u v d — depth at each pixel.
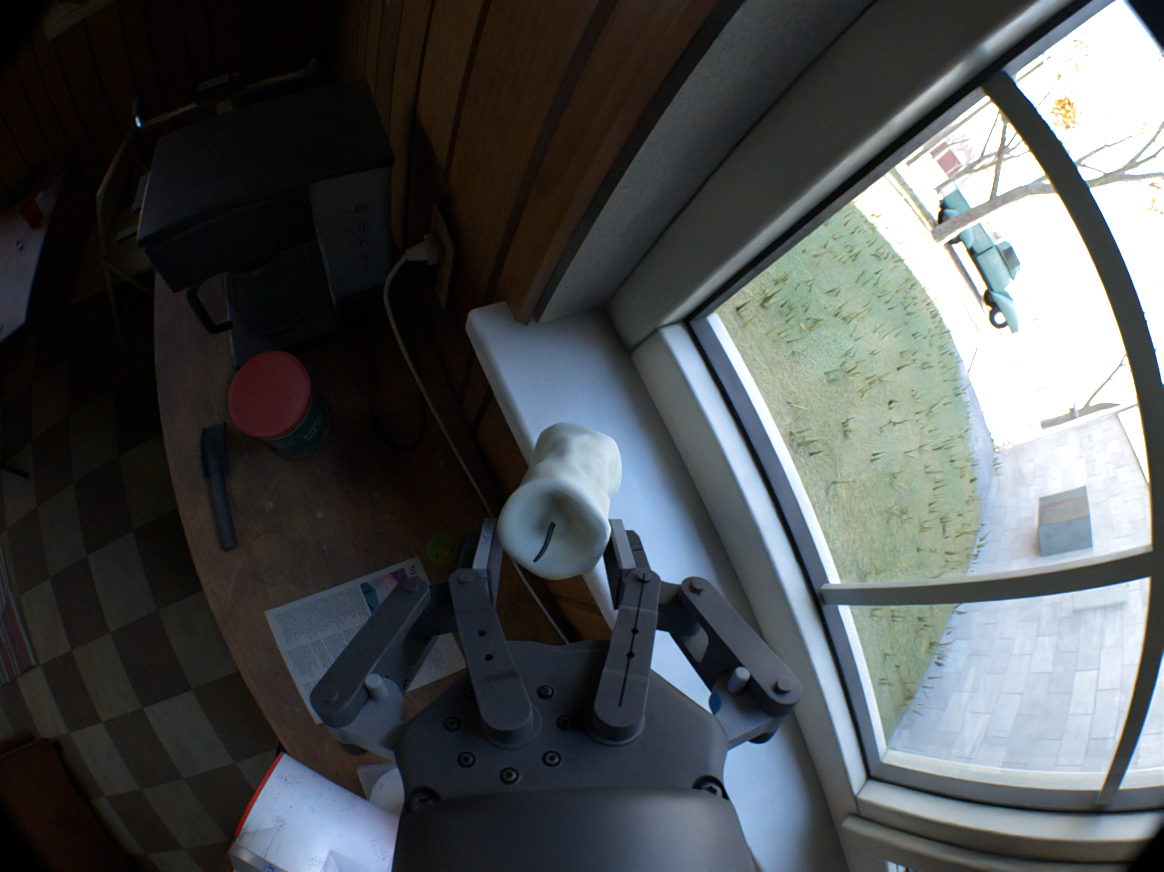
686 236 0.238
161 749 0.620
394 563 0.483
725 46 0.107
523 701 0.080
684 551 0.311
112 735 0.511
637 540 0.166
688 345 0.304
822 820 0.288
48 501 0.621
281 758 0.239
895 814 0.206
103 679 0.582
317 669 0.399
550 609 0.546
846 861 0.280
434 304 0.512
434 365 0.577
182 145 0.202
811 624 0.282
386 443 0.517
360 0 0.390
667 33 0.102
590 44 0.135
